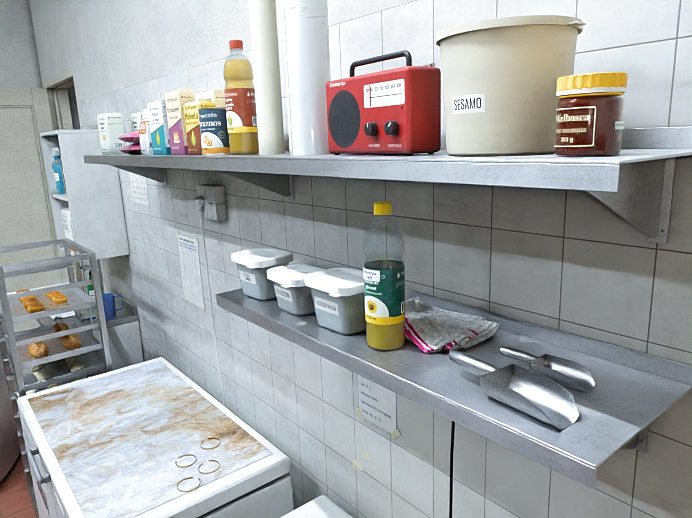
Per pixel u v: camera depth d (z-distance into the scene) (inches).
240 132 50.65
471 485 47.26
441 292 46.07
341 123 38.86
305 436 69.04
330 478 65.96
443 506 50.62
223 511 60.95
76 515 56.99
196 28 73.11
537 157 26.11
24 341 86.42
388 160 31.50
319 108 42.07
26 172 149.52
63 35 126.71
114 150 83.12
